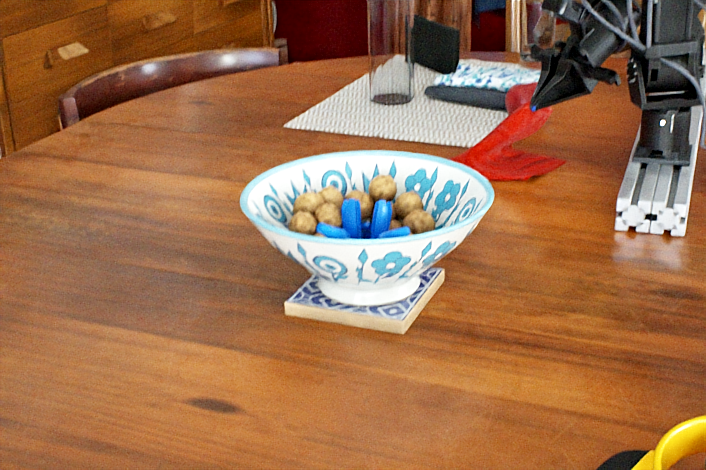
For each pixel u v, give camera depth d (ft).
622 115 5.688
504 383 3.284
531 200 4.633
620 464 2.821
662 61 4.523
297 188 3.949
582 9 4.857
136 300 3.862
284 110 5.931
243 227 4.446
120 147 5.428
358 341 3.546
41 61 10.234
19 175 5.091
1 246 4.334
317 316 3.677
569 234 4.293
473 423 3.090
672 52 4.485
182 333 3.628
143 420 3.150
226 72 6.928
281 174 3.922
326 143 5.398
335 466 2.919
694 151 4.744
